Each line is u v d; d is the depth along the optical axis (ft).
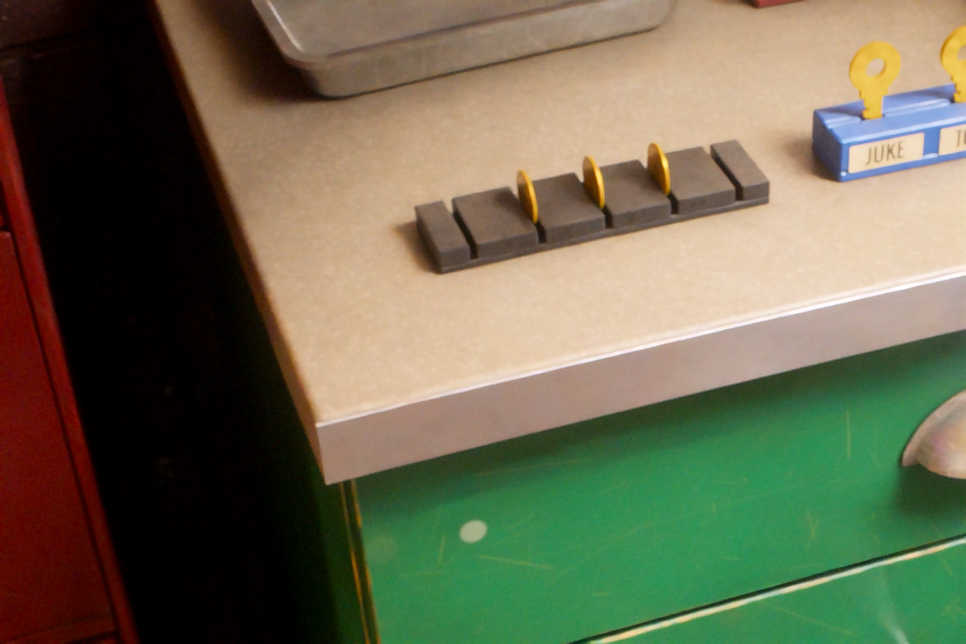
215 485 4.649
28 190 3.947
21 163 3.715
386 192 2.831
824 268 2.706
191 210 4.140
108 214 4.063
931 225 2.791
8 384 2.728
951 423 2.994
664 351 2.599
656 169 2.780
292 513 3.605
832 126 2.846
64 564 2.977
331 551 3.084
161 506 4.623
